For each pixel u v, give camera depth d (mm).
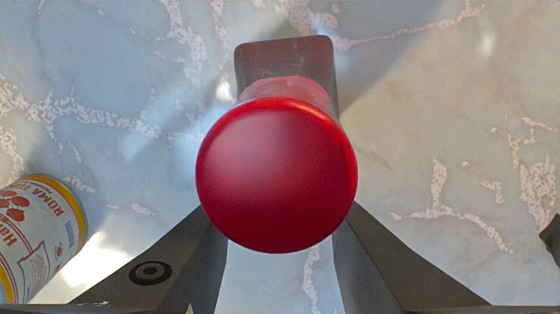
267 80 142
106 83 286
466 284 315
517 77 275
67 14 274
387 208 302
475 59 273
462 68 275
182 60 280
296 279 318
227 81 283
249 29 274
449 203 299
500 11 264
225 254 117
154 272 81
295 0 268
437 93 280
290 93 96
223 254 115
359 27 271
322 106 97
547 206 297
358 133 289
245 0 269
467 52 272
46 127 295
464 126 285
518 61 272
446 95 280
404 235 306
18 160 302
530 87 276
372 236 96
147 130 293
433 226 304
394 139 289
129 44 278
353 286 101
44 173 304
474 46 271
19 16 275
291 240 93
